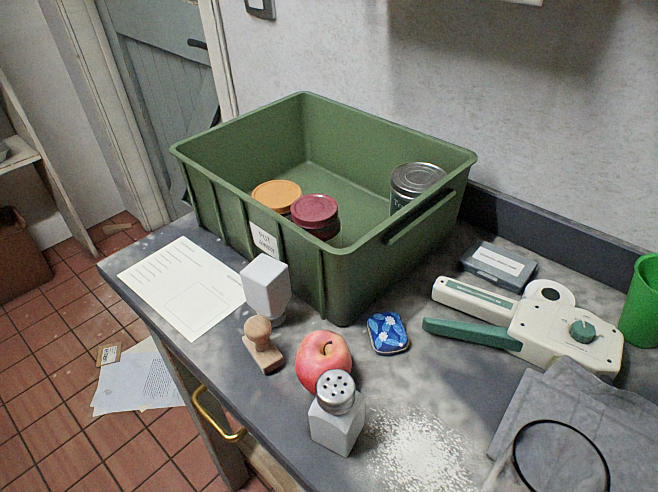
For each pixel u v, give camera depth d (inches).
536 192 25.97
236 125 29.84
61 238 86.36
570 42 20.86
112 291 75.85
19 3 65.96
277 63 36.17
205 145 28.78
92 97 69.88
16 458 54.92
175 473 52.80
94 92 68.96
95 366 64.58
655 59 18.97
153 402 59.79
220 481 51.92
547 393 20.19
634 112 20.49
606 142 21.97
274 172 34.18
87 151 82.64
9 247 70.48
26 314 72.70
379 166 30.81
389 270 23.94
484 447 18.68
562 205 25.26
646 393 20.21
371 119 29.29
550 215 25.45
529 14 21.46
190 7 47.70
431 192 22.53
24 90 71.23
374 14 27.48
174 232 30.40
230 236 27.79
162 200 85.77
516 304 22.52
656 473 17.39
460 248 28.03
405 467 18.18
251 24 35.96
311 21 31.34
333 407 16.50
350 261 20.19
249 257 27.39
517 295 24.91
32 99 72.57
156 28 54.95
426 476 17.91
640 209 22.46
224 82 41.61
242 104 42.78
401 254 24.06
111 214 91.80
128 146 76.49
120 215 92.28
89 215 88.43
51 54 71.73
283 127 32.91
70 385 62.37
